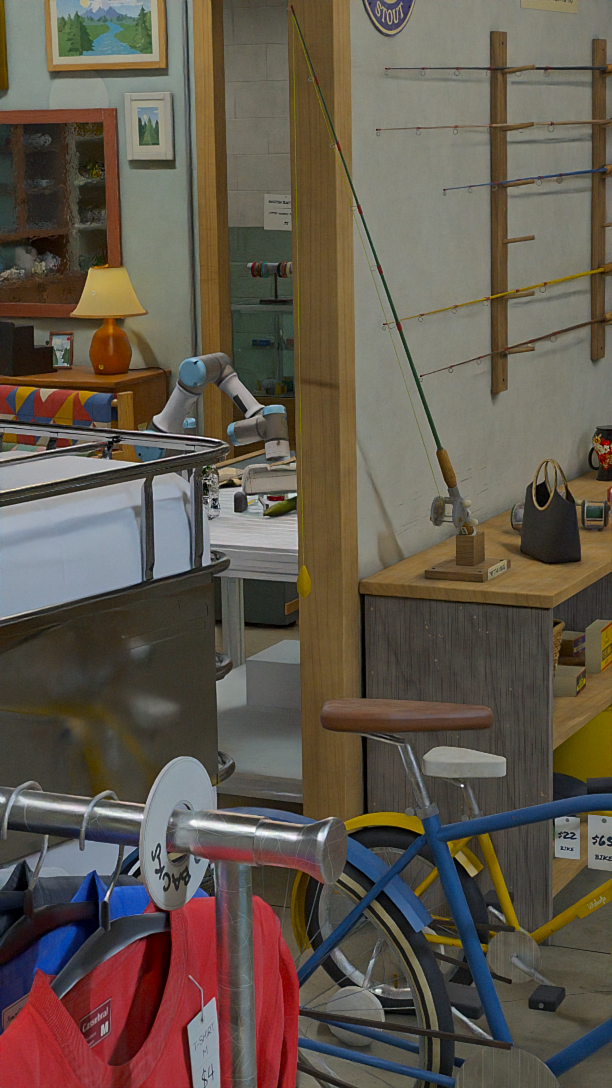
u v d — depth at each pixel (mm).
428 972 3559
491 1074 3511
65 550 4088
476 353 5606
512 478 5905
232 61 12712
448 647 4951
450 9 5308
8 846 3985
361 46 4855
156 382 9606
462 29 5386
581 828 5413
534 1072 3479
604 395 6588
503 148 5631
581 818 5454
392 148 5043
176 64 9428
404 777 5054
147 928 1379
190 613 4323
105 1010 1361
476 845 5007
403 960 3569
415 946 3560
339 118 4764
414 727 3455
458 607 4924
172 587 4274
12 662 3947
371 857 3590
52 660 4028
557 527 5124
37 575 4029
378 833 4550
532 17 5827
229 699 6222
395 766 5058
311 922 4639
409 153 5135
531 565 5137
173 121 9481
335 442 4876
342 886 3592
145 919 1377
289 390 10886
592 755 5611
